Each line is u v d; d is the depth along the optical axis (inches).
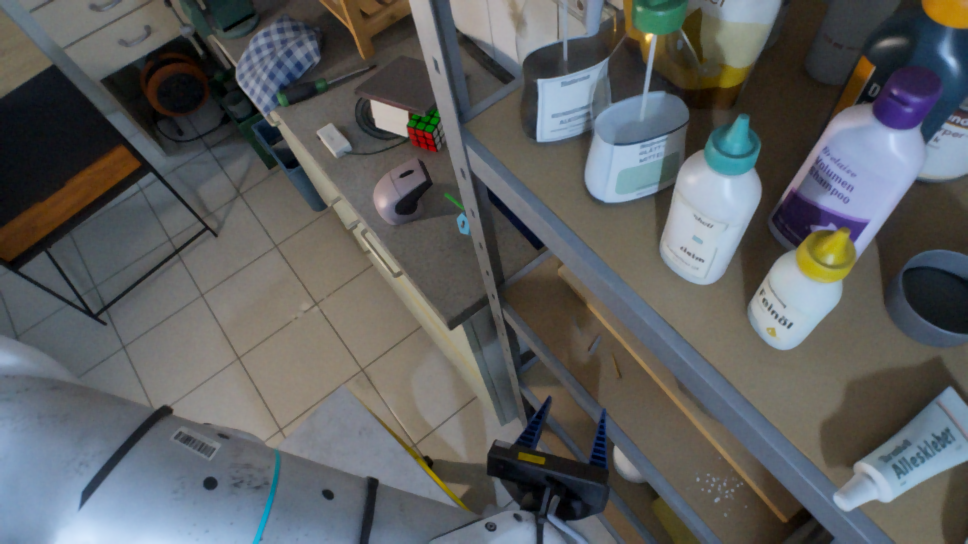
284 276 82.86
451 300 39.59
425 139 44.56
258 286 82.57
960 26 13.61
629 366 33.42
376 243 55.87
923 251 18.77
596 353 33.97
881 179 14.85
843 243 13.74
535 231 22.23
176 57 93.07
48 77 74.58
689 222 16.80
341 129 47.67
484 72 48.87
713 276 18.47
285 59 49.61
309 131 47.94
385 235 42.54
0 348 12.96
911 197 19.69
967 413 16.14
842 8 19.87
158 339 80.40
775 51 23.25
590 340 34.37
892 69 15.31
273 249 85.16
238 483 13.72
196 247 86.78
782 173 20.65
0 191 66.43
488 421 70.51
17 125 71.12
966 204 19.36
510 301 36.05
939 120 15.54
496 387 54.53
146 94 94.09
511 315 35.64
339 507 14.84
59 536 11.79
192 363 78.19
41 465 12.07
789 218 18.34
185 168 94.13
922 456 15.21
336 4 50.08
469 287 39.90
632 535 58.27
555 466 24.24
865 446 16.34
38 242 69.10
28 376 13.28
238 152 94.47
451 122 22.26
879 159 14.53
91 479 12.13
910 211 19.46
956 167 19.07
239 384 76.10
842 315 18.10
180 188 92.32
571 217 20.75
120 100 88.21
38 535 11.75
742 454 29.98
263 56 51.12
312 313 79.70
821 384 17.23
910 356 17.32
